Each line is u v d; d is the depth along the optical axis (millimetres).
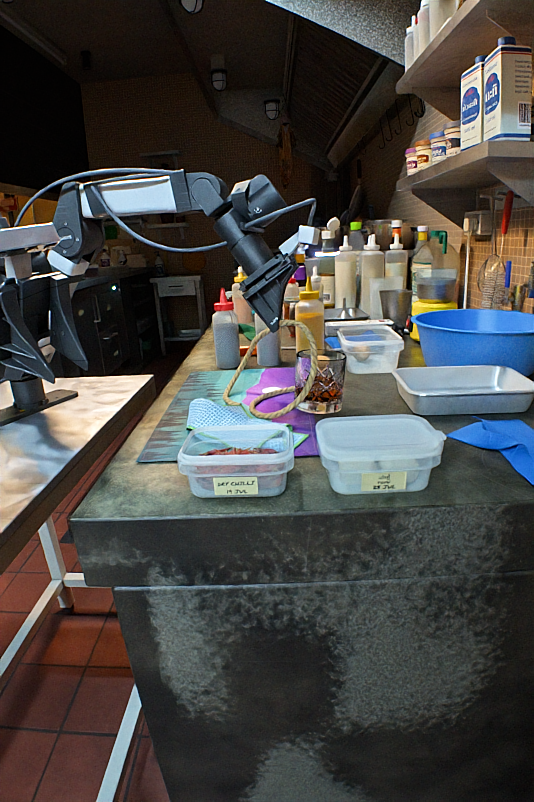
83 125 4203
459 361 909
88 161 4342
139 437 727
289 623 557
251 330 1514
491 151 813
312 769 664
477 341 866
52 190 3529
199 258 4628
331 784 679
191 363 1172
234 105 4149
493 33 891
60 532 1832
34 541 1777
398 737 635
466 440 647
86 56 3379
